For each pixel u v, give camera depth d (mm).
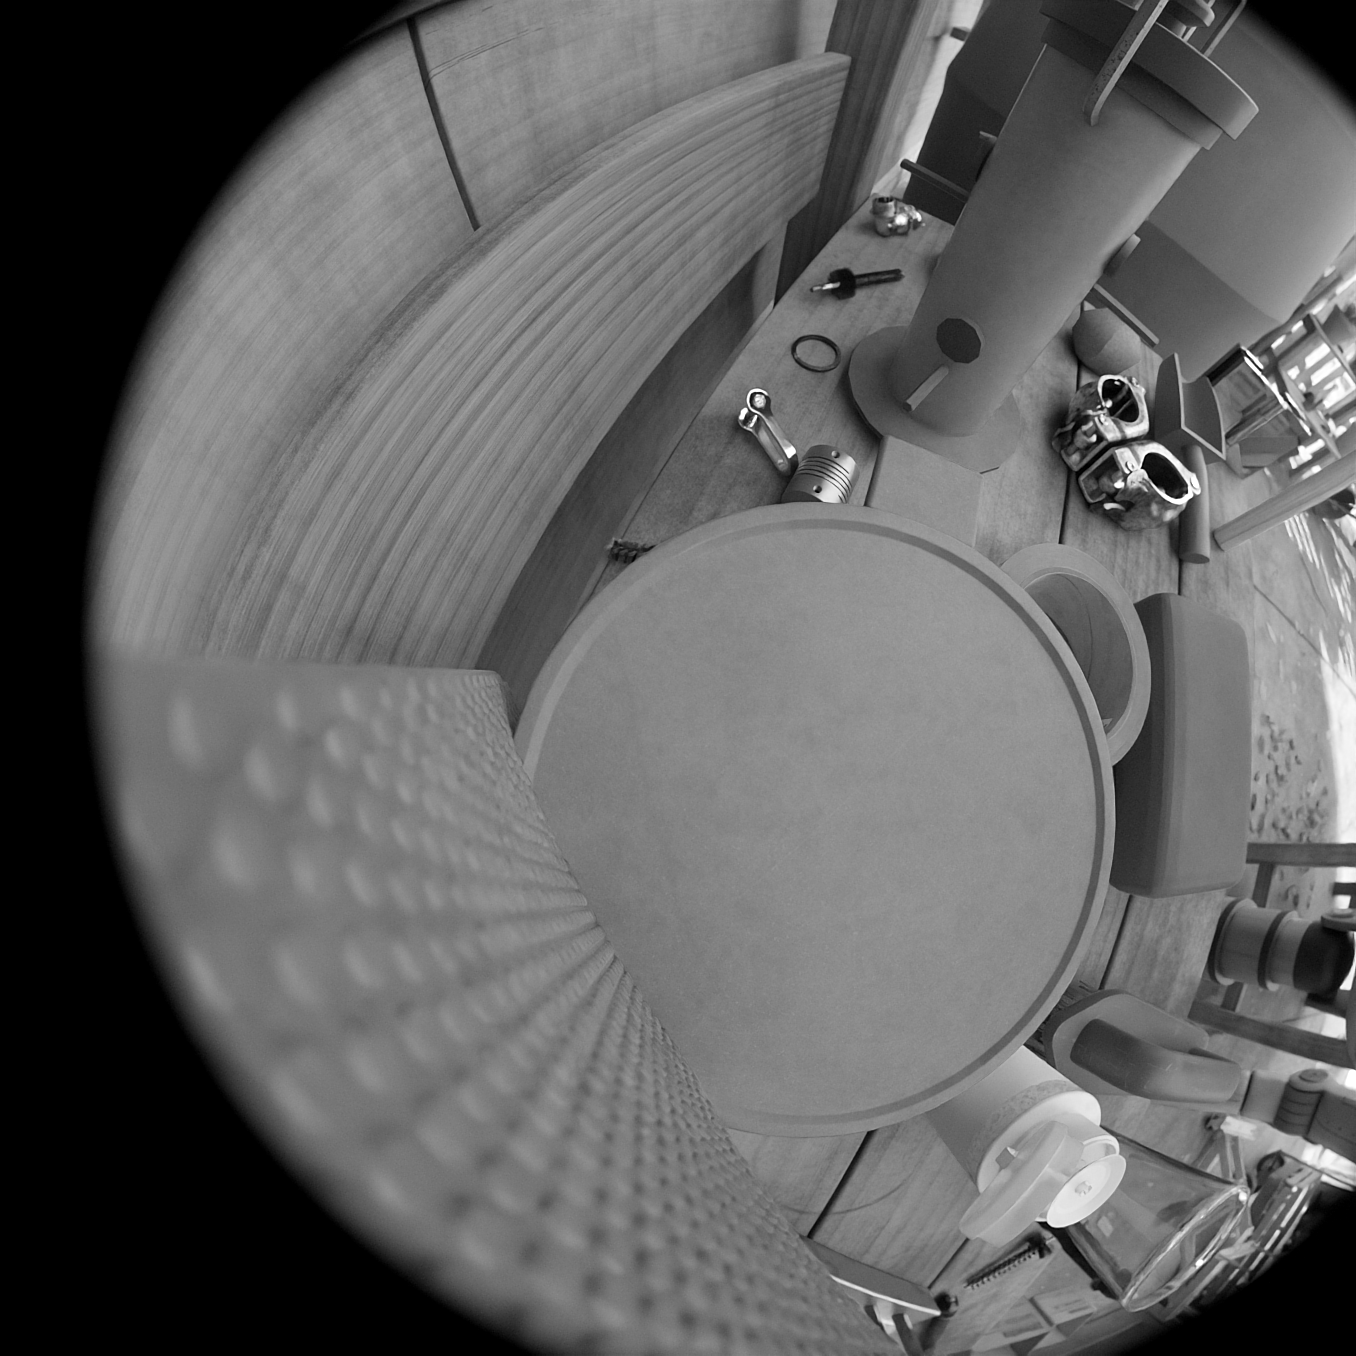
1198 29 108
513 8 55
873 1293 117
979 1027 96
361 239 81
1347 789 1531
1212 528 333
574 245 129
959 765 111
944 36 484
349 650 107
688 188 169
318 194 52
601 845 90
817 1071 86
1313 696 1563
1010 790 112
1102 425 261
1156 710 225
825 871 99
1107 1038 164
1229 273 302
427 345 94
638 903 89
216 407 56
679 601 106
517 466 169
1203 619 235
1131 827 221
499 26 59
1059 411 315
